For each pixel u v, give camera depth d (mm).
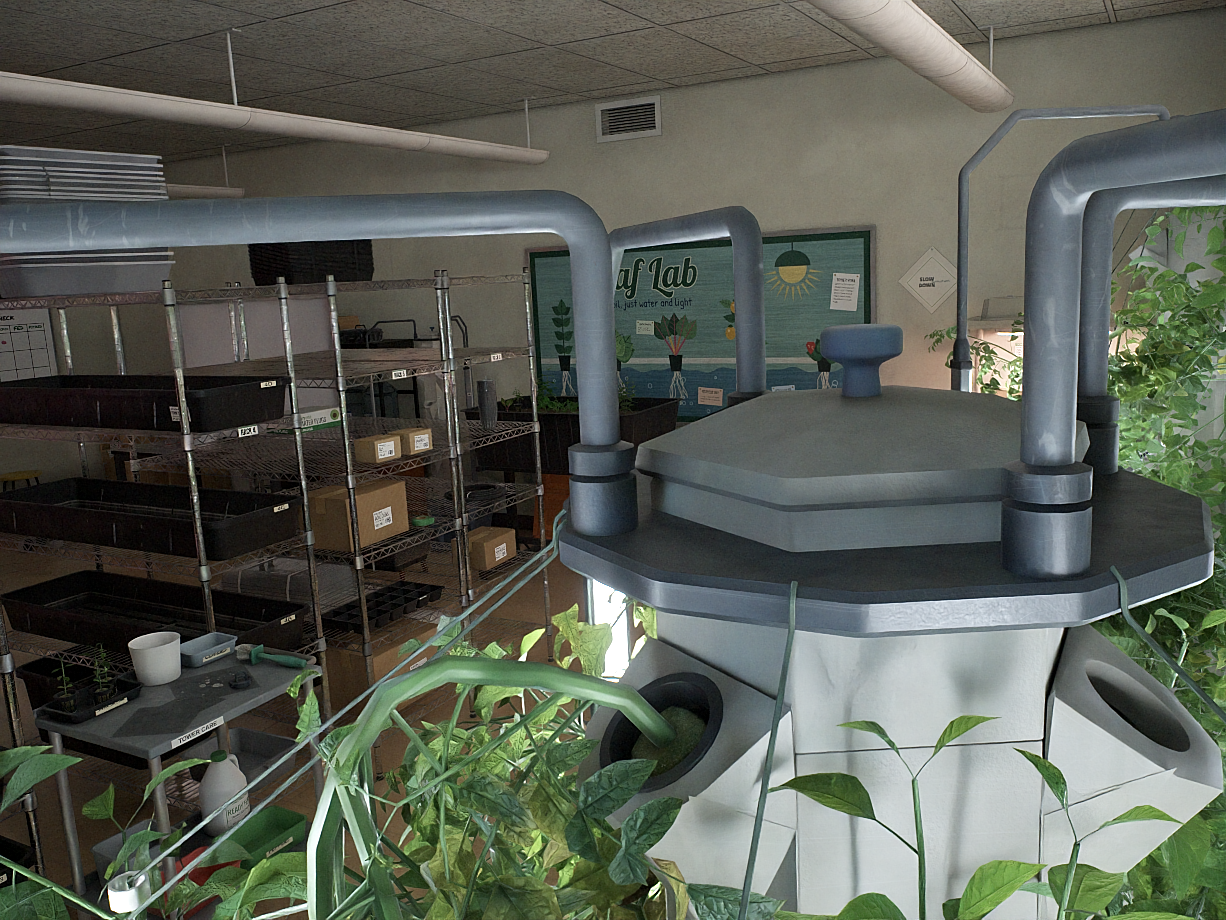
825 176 5949
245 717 4417
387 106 6447
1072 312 306
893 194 5781
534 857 763
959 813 378
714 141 6238
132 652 2705
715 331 6451
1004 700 370
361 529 3757
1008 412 403
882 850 380
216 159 8330
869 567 336
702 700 408
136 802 3723
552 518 7047
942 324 5782
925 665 367
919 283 5797
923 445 364
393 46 4828
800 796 375
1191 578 339
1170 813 378
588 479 393
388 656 3906
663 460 413
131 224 335
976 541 359
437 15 4305
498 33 4676
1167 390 1417
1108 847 391
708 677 404
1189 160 250
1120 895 760
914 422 377
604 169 6636
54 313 8774
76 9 3943
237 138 7471
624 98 6475
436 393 6929
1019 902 385
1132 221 5229
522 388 7272
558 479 7040
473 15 4336
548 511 7066
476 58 5183
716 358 6482
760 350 530
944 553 347
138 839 527
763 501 359
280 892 478
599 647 645
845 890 383
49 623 3635
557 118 6735
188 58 4860
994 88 4615
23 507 3524
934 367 5847
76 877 2633
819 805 376
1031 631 365
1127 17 5007
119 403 3202
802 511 351
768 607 324
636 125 6793
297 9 4104
